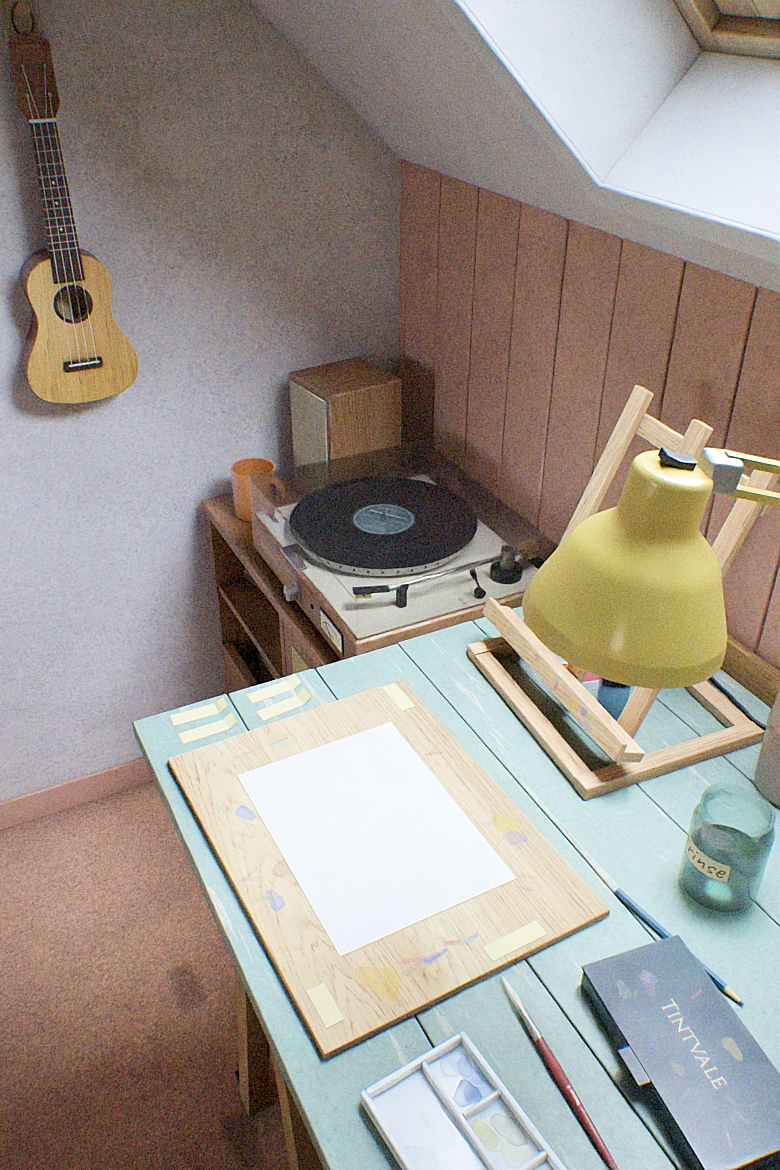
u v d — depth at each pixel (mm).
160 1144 1552
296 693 1255
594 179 1168
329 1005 874
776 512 1185
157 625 2038
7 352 1637
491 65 1072
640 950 909
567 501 1575
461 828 1051
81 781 2132
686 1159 771
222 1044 1695
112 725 2110
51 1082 1635
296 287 1817
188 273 1712
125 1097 1615
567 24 1056
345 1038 849
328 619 1461
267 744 1160
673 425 1310
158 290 1703
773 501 685
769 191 993
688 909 978
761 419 1171
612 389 1405
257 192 1699
